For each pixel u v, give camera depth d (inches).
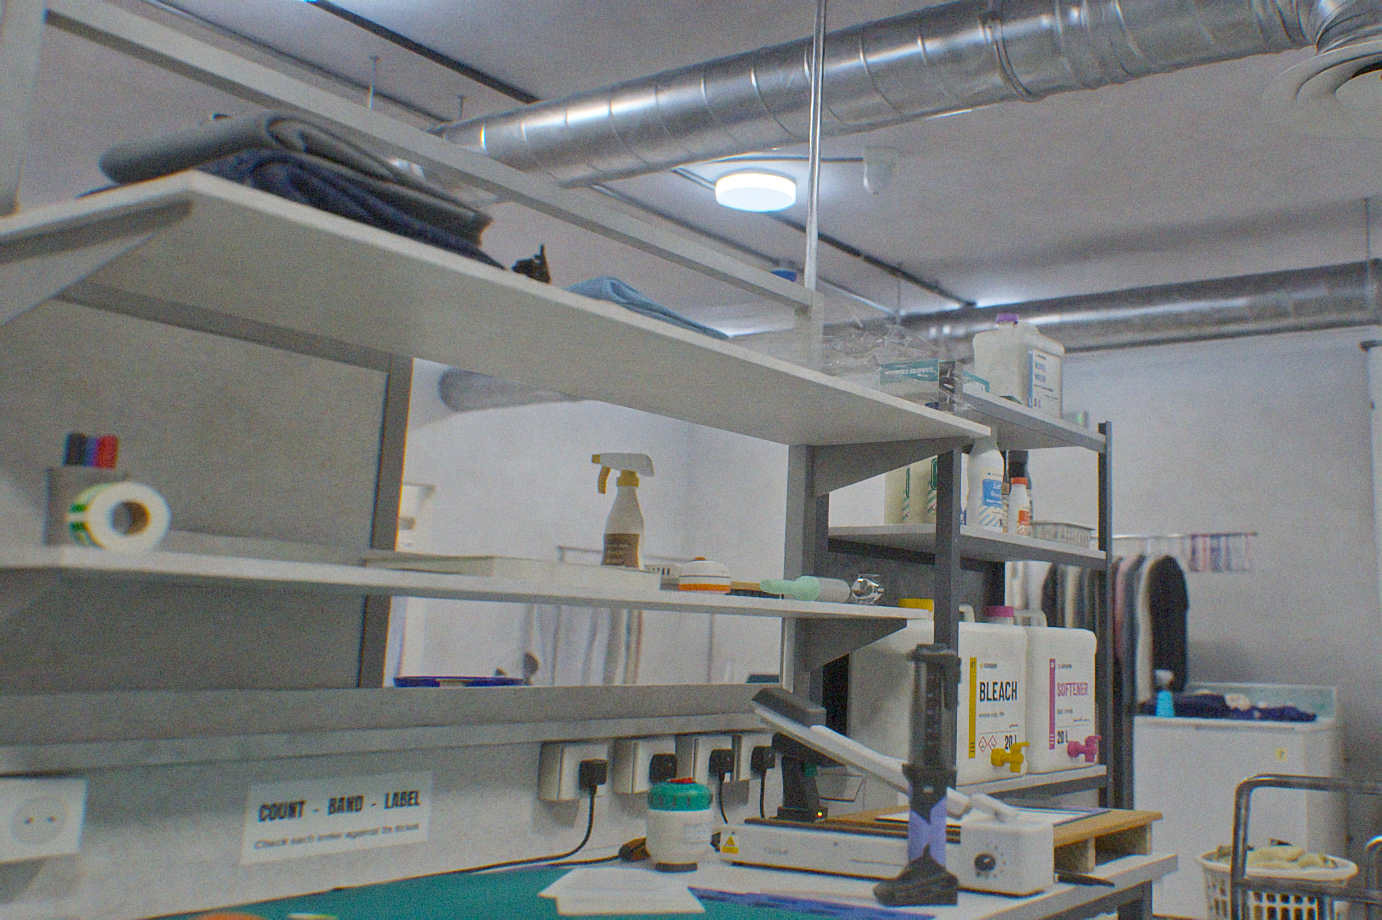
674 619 328.55
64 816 52.81
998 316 120.42
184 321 63.53
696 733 87.72
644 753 80.78
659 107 127.60
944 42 112.94
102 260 48.70
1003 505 118.51
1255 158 172.75
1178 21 103.98
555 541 297.25
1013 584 255.87
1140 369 282.77
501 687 74.26
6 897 52.54
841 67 117.86
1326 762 226.54
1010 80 112.06
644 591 69.49
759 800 92.75
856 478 97.55
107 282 57.85
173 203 47.12
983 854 66.51
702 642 325.59
